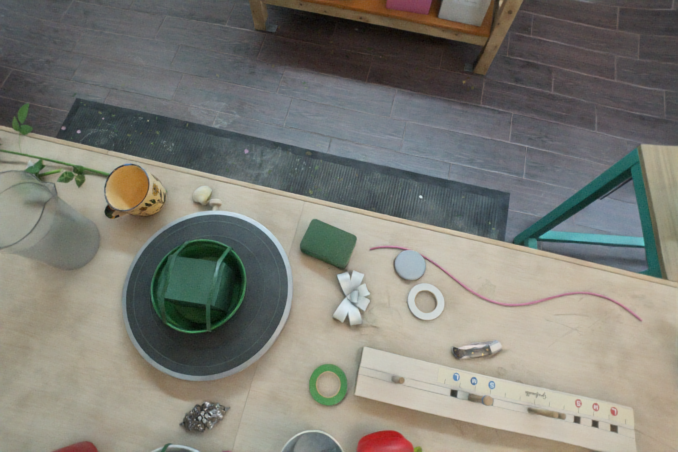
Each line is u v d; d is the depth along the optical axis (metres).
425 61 2.036
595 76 2.016
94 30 2.106
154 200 0.758
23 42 2.081
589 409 0.665
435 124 1.918
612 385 0.706
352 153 1.869
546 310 0.749
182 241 0.748
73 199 0.820
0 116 1.934
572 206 1.286
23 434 0.680
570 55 2.056
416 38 2.083
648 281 0.769
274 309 0.708
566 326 0.740
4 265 0.775
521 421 0.661
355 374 0.713
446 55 2.048
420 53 2.052
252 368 0.716
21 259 0.779
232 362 0.680
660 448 0.676
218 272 0.640
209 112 1.938
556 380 0.709
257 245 0.745
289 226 0.802
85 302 0.752
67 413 0.689
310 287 0.762
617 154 1.870
